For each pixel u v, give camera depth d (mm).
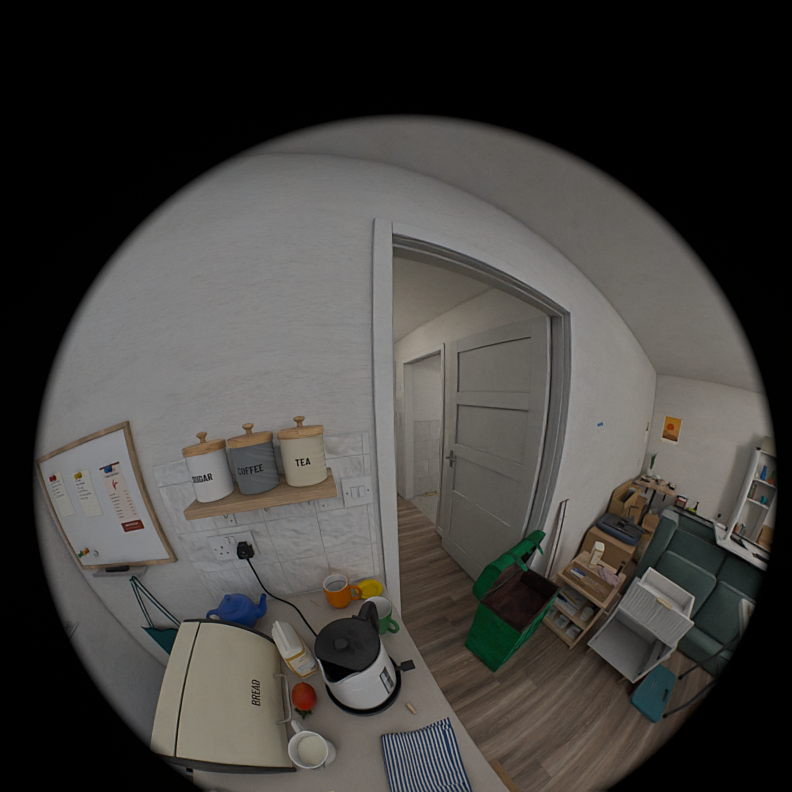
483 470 1543
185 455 303
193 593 489
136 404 283
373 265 400
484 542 1637
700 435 1351
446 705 329
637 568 1191
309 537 598
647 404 1740
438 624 1399
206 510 329
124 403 262
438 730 273
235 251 258
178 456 382
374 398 539
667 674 475
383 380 528
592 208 233
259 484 387
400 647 485
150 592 408
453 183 318
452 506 2011
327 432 532
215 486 351
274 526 544
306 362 451
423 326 2059
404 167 256
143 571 386
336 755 212
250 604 487
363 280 418
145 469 341
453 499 1954
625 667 636
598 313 812
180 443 376
